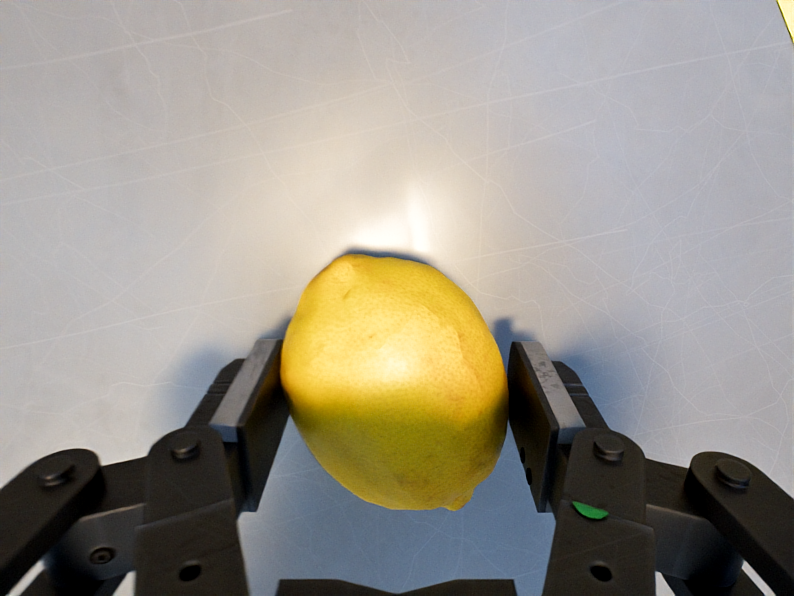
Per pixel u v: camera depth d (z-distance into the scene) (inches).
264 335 5.89
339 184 5.68
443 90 5.59
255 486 3.93
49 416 5.89
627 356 6.19
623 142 5.79
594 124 5.74
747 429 6.43
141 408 5.94
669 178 5.89
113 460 6.01
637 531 2.53
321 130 5.58
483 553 6.48
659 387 6.27
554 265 5.96
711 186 5.93
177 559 2.33
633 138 5.79
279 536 6.28
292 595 2.47
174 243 5.68
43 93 5.36
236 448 3.65
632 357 6.19
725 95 5.78
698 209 5.96
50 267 5.64
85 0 5.25
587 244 5.95
